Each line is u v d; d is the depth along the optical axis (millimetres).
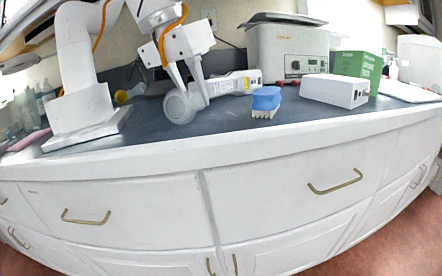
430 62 489
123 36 627
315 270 606
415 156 373
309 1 579
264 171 250
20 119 509
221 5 642
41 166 173
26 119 495
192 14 643
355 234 492
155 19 187
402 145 314
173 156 201
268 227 320
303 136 217
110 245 293
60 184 210
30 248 321
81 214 242
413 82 686
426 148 388
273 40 476
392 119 241
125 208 246
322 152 256
